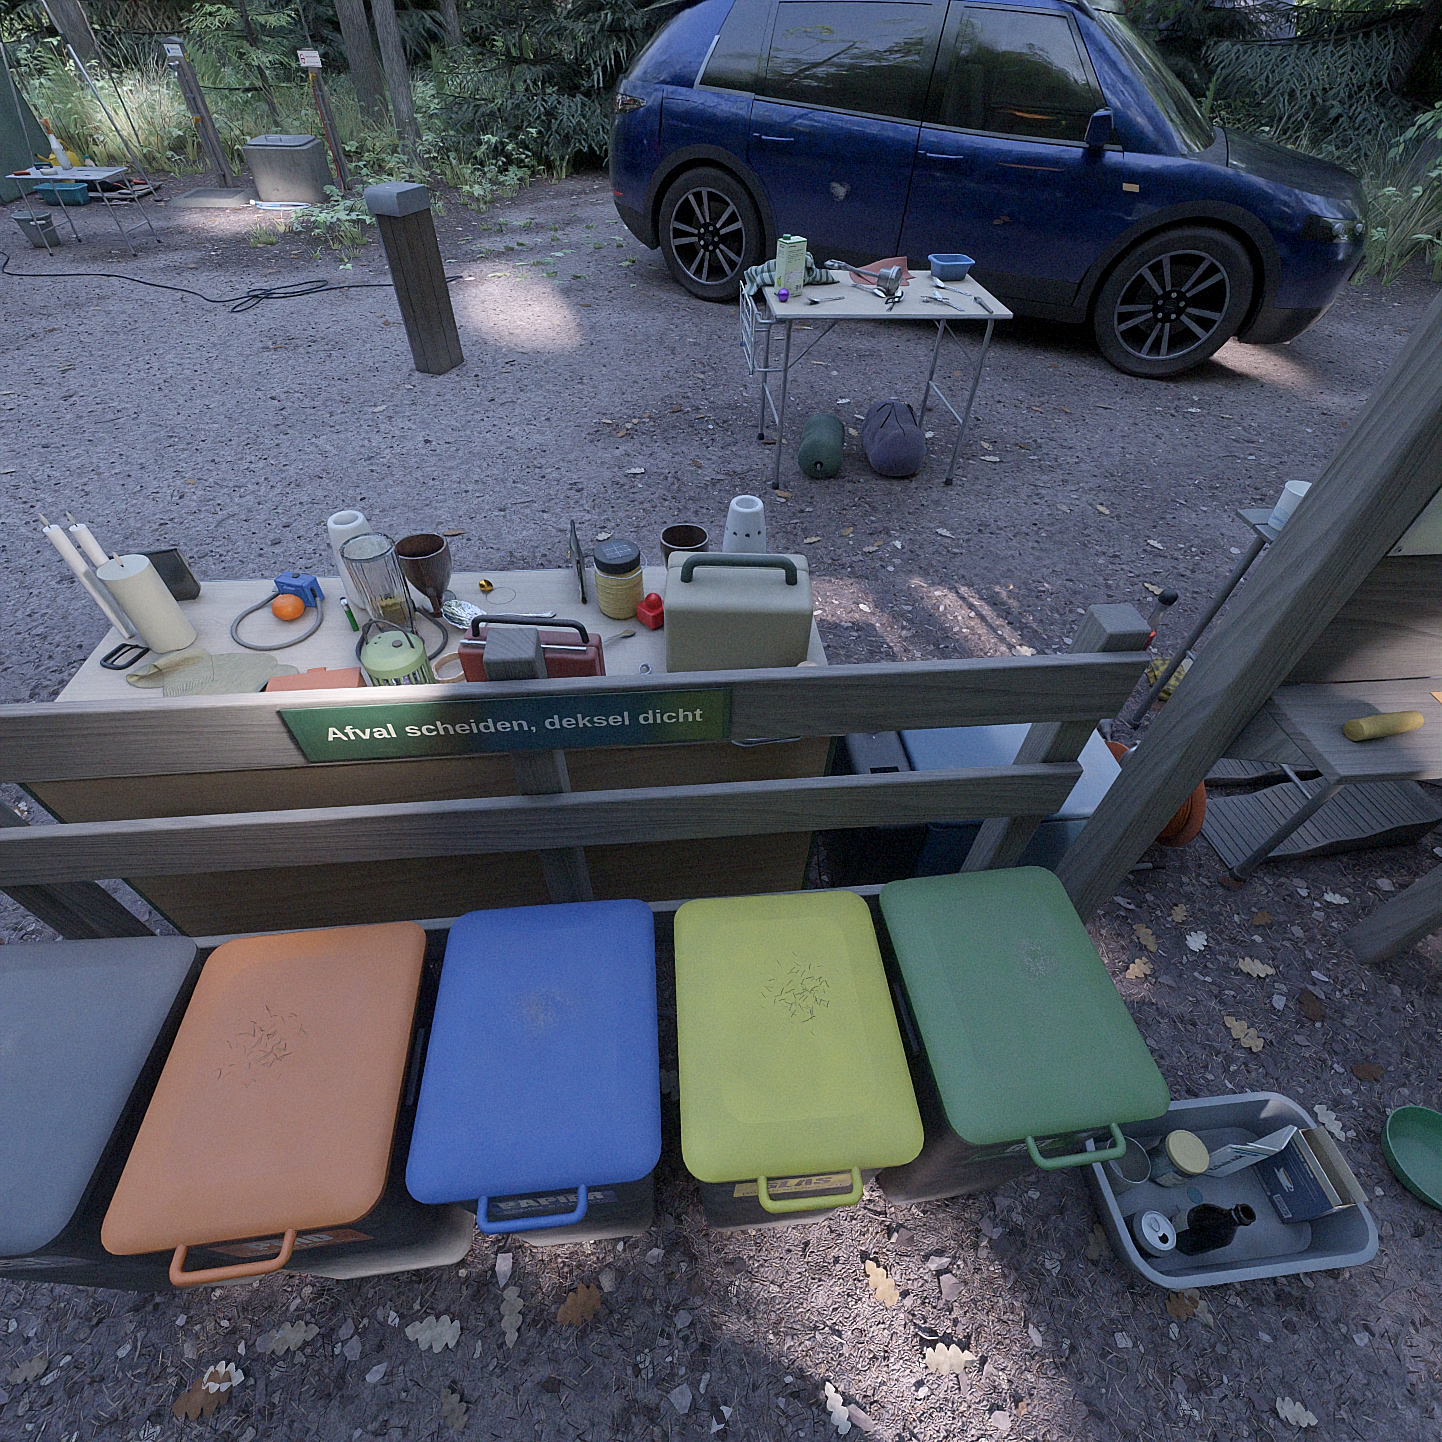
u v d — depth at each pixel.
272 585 1.369
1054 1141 0.975
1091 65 3.510
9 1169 0.790
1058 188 3.721
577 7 6.953
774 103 4.357
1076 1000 0.959
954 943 1.011
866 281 2.884
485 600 1.357
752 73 4.012
